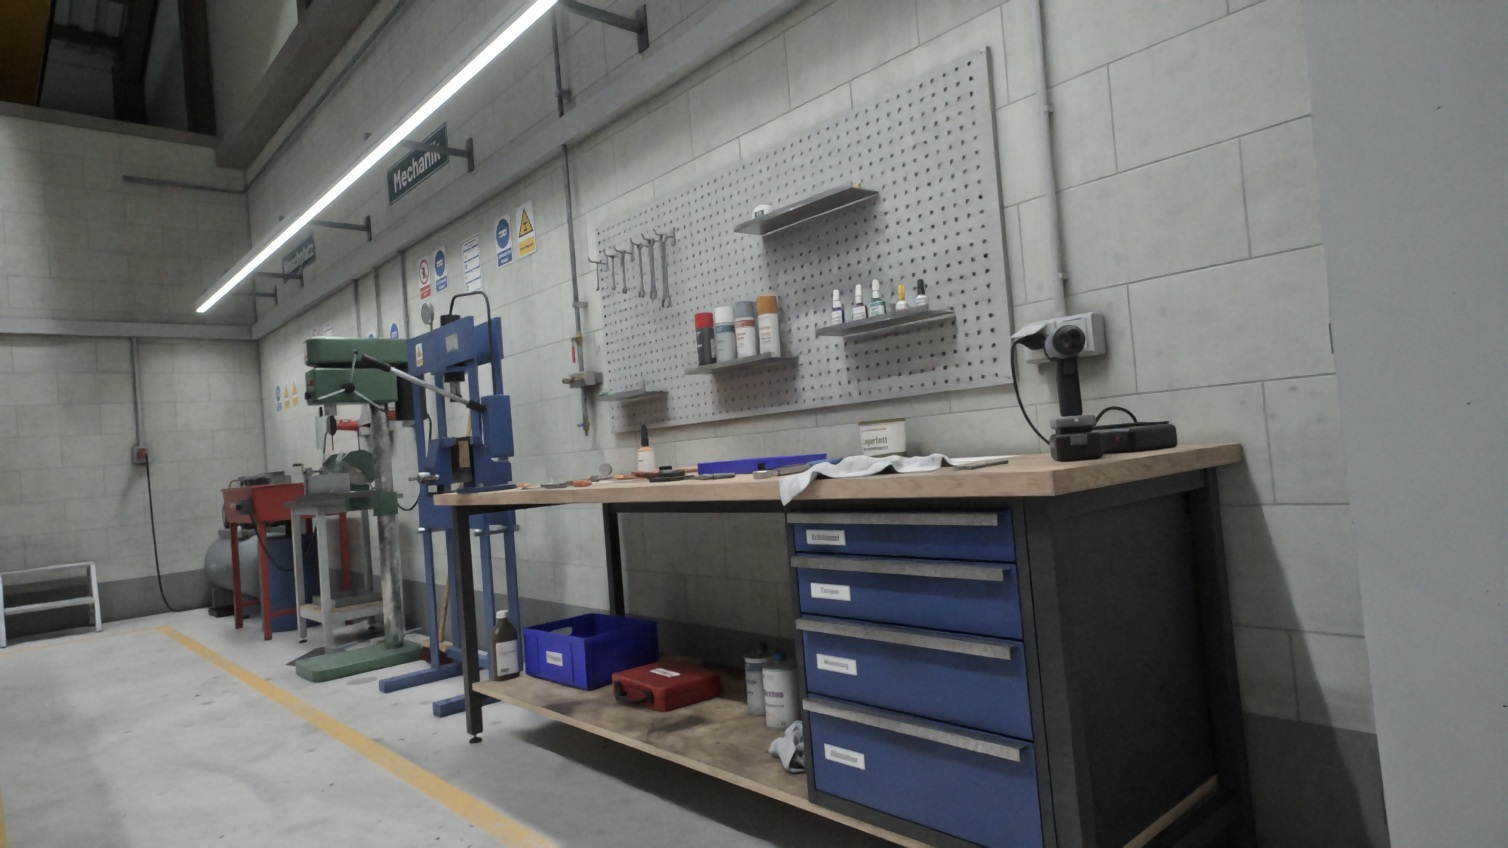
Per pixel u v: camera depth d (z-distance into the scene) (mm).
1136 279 1950
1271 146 1744
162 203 7488
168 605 7158
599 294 3615
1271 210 1748
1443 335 1319
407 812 2489
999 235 2179
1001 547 1437
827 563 1699
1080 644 1485
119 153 7322
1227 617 1783
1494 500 1285
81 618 6924
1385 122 1362
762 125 2836
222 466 7619
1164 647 1690
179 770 3068
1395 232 1357
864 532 1658
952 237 2283
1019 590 1415
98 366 7113
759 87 2839
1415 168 1337
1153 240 1919
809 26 2662
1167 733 1668
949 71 2270
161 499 7316
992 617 1455
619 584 3492
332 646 4957
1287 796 1772
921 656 1570
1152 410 1935
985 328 2220
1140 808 1575
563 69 3750
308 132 6485
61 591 6858
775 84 2783
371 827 2407
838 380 2605
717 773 2043
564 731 3105
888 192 2435
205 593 7467
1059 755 1373
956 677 1515
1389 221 1362
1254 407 1784
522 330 4134
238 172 7883
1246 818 1759
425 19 4808
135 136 7404
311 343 4409
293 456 7185
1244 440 1800
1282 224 1734
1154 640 1665
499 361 3689
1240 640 1823
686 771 2614
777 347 2717
